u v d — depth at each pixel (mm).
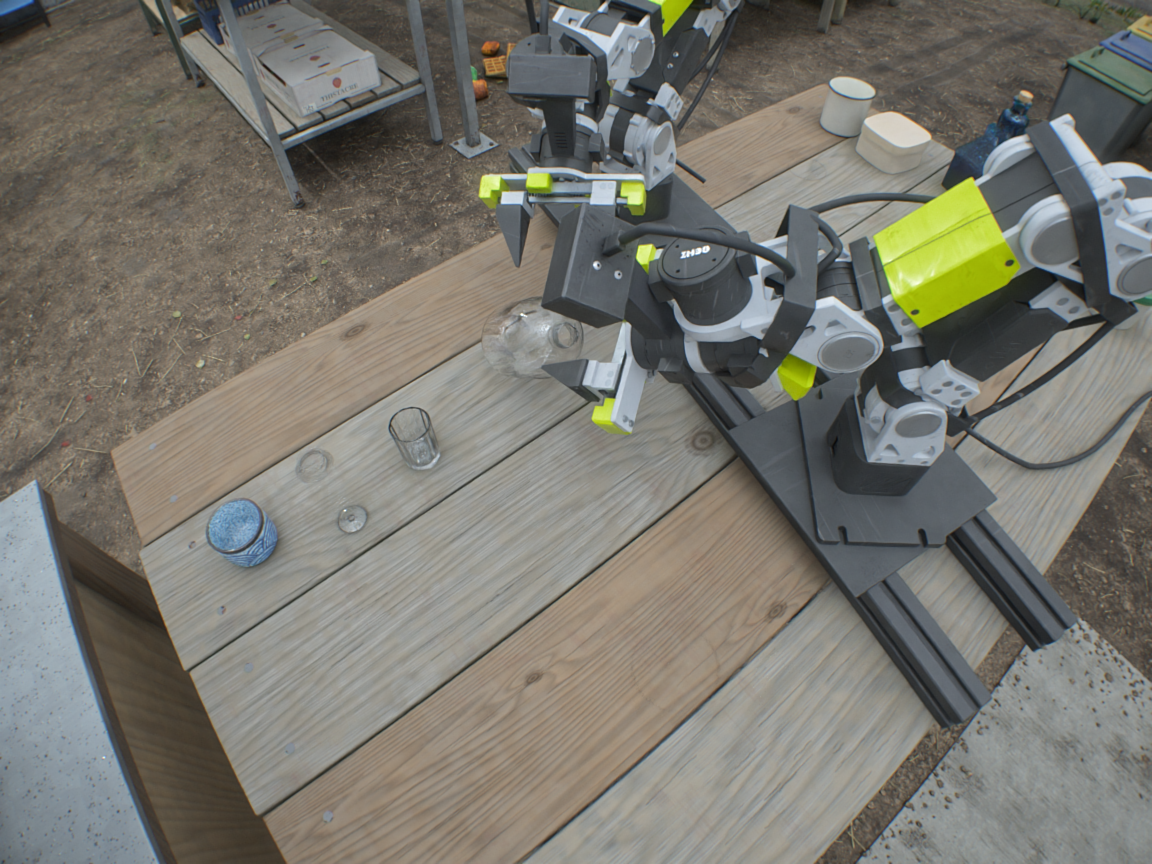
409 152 2434
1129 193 320
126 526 1498
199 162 2480
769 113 1088
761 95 2687
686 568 602
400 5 3412
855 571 548
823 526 565
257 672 545
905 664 527
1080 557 1412
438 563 608
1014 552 559
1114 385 726
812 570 598
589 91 462
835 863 1073
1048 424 692
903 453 520
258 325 1897
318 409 717
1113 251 320
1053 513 624
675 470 665
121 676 605
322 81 2047
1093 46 3342
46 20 3836
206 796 610
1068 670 1252
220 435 697
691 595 587
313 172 2380
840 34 3134
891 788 1146
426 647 561
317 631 568
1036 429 688
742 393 672
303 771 497
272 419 709
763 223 901
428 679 544
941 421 474
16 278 2102
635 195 589
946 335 447
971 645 549
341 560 610
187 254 2116
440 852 463
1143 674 1234
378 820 476
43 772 438
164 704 661
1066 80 2023
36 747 449
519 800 487
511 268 848
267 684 539
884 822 1110
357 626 572
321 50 2176
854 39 3102
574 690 539
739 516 633
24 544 561
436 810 482
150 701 633
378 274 2018
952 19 3385
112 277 2066
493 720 524
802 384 459
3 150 2743
